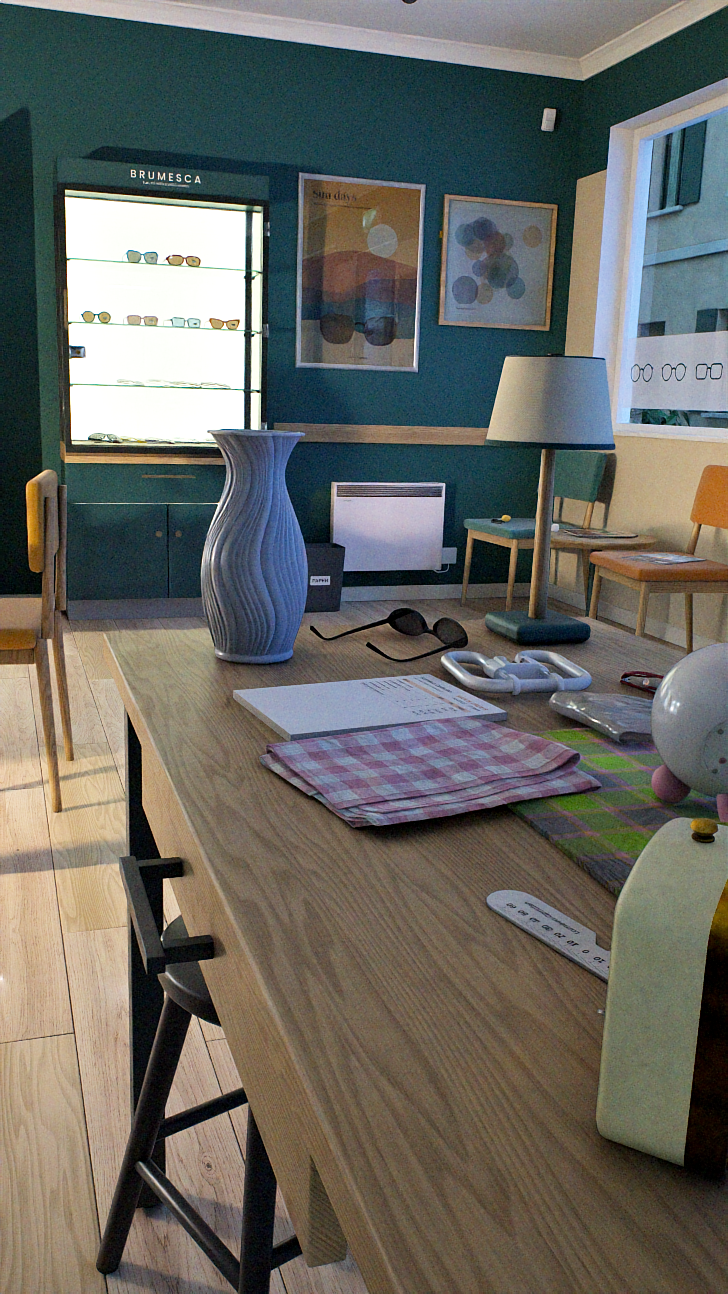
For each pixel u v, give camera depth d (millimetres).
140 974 1344
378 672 1157
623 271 5497
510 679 1076
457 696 1042
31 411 5080
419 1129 433
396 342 5532
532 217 5605
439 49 5246
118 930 2159
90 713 3606
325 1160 433
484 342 5678
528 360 1246
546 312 5727
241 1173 1495
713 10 4517
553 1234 380
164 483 4994
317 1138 443
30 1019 1844
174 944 699
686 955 391
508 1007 522
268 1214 1088
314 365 5423
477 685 1072
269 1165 1087
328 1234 500
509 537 5212
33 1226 1389
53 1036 1798
